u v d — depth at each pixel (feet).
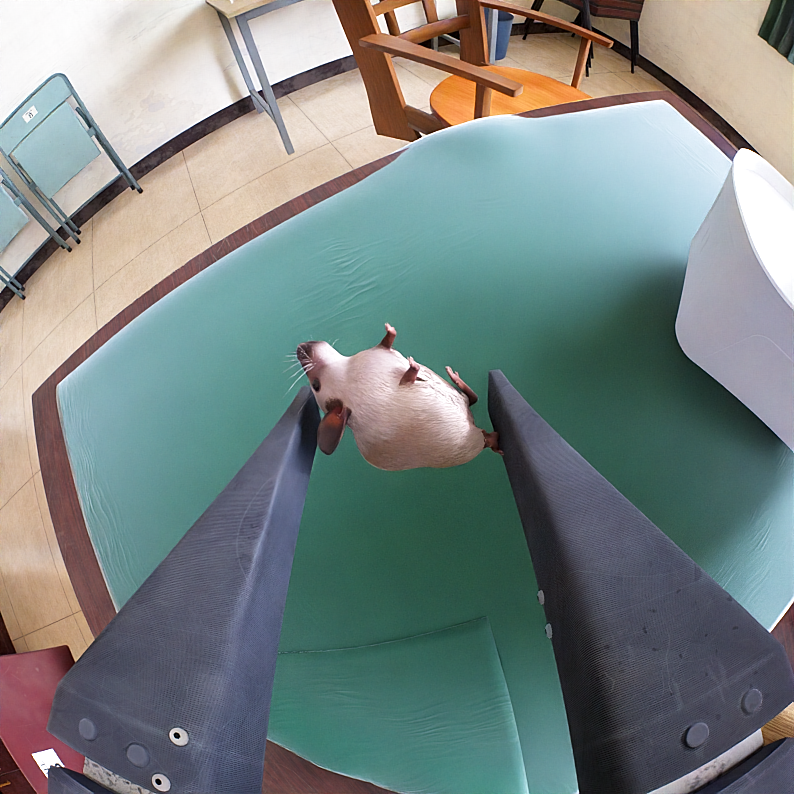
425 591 0.868
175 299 1.141
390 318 1.064
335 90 5.035
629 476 0.899
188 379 1.064
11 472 3.683
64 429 1.061
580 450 0.930
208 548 0.226
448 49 5.308
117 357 1.107
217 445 1.003
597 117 1.274
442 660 0.808
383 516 0.925
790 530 0.772
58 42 1.846
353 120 4.722
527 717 0.740
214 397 1.042
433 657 0.812
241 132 4.915
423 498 0.930
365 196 1.191
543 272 1.072
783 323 0.528
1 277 3.910
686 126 1.278
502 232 1.119
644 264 1.062
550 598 0.216
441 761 0.702
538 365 0.998
